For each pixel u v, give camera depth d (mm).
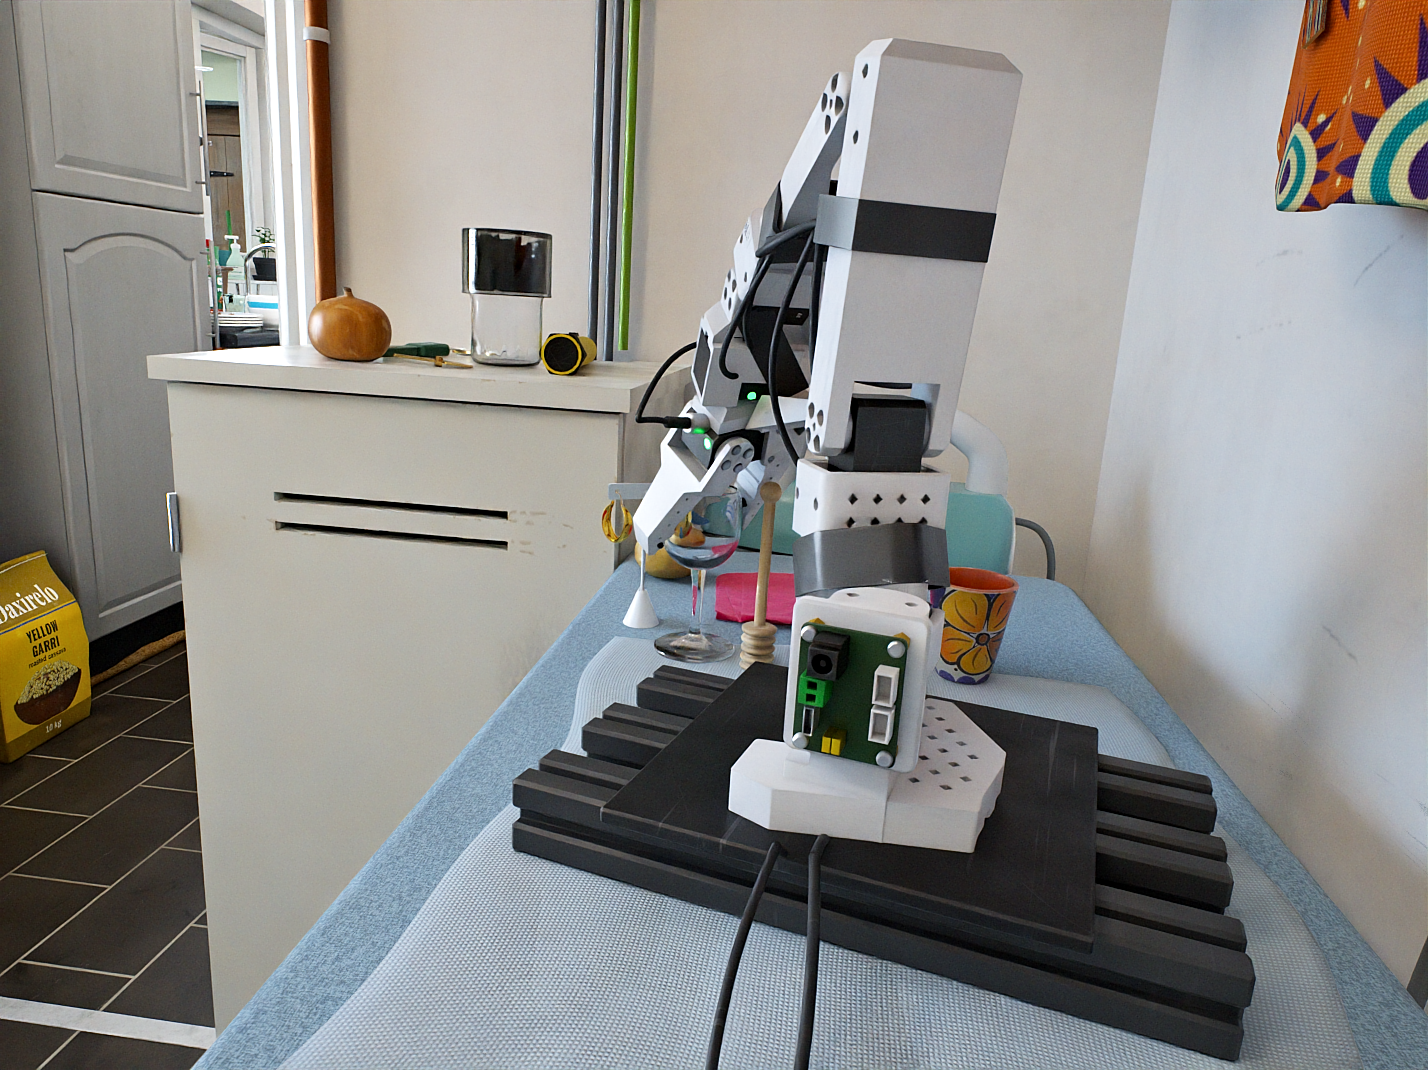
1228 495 694
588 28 985
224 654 835
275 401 777
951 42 947
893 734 295
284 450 785
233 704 845
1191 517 760
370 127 1034
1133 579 886
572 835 355
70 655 2288
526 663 802
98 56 2310
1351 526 530
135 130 2450
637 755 396
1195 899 324
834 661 282
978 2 936
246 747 853
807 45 963
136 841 1874
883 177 323
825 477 356
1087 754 391
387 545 793
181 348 2691
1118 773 395
